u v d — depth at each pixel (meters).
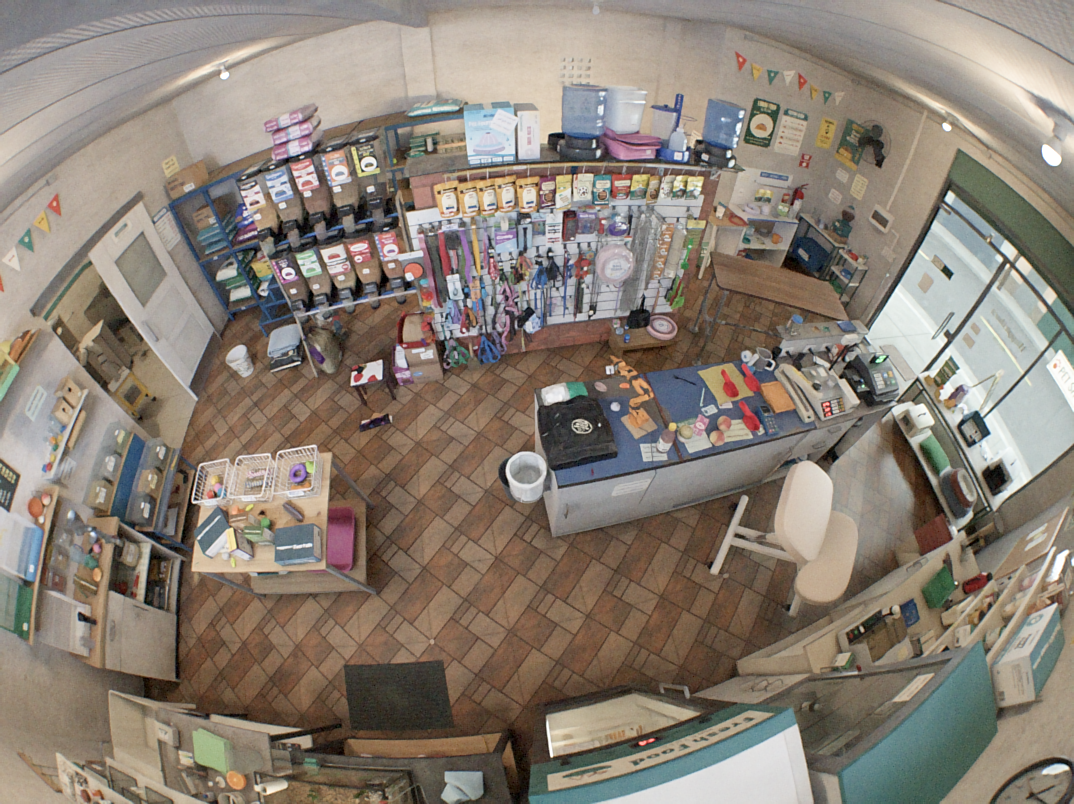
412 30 2.608
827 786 0.430
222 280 3.643
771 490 2.780
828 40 1.203
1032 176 0.875
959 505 2.240
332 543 2.361
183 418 3.158
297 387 3.392
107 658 1.086
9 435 0.871
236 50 1.350
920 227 2.572
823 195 3.859
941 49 0.368
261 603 2.199
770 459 2.338
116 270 1.974
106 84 0.440
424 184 2.180
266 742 1.067
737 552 2.501
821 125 3.123
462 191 2.082
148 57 0.506
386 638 2.162
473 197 2.136
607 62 3.315
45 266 1.137
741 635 2.146
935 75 0.651
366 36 2.578
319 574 2.228
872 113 2.548
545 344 3.604
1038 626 0.371
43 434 1.211
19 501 0.891
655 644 2.161
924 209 2.436
